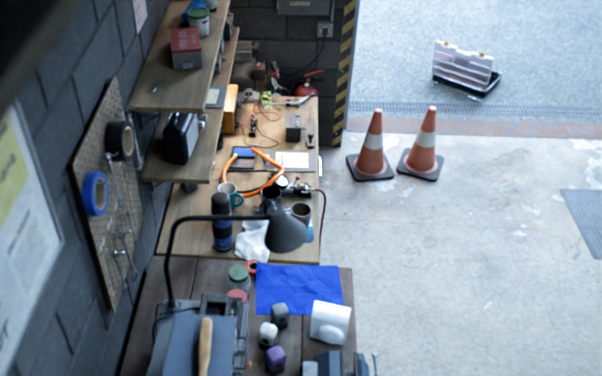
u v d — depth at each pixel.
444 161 3.822
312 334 1.890
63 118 1.372
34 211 1.215
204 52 2.101
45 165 1.282
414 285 3.089
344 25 3.400
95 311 1.657
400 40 5.040
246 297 1.918
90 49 1.533
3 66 0.486
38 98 1.233
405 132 4.067
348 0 3.299
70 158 1.411
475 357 2.760
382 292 3.066
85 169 1.460
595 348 2.763
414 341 2.840
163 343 1.728
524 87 4.415
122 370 1.851
